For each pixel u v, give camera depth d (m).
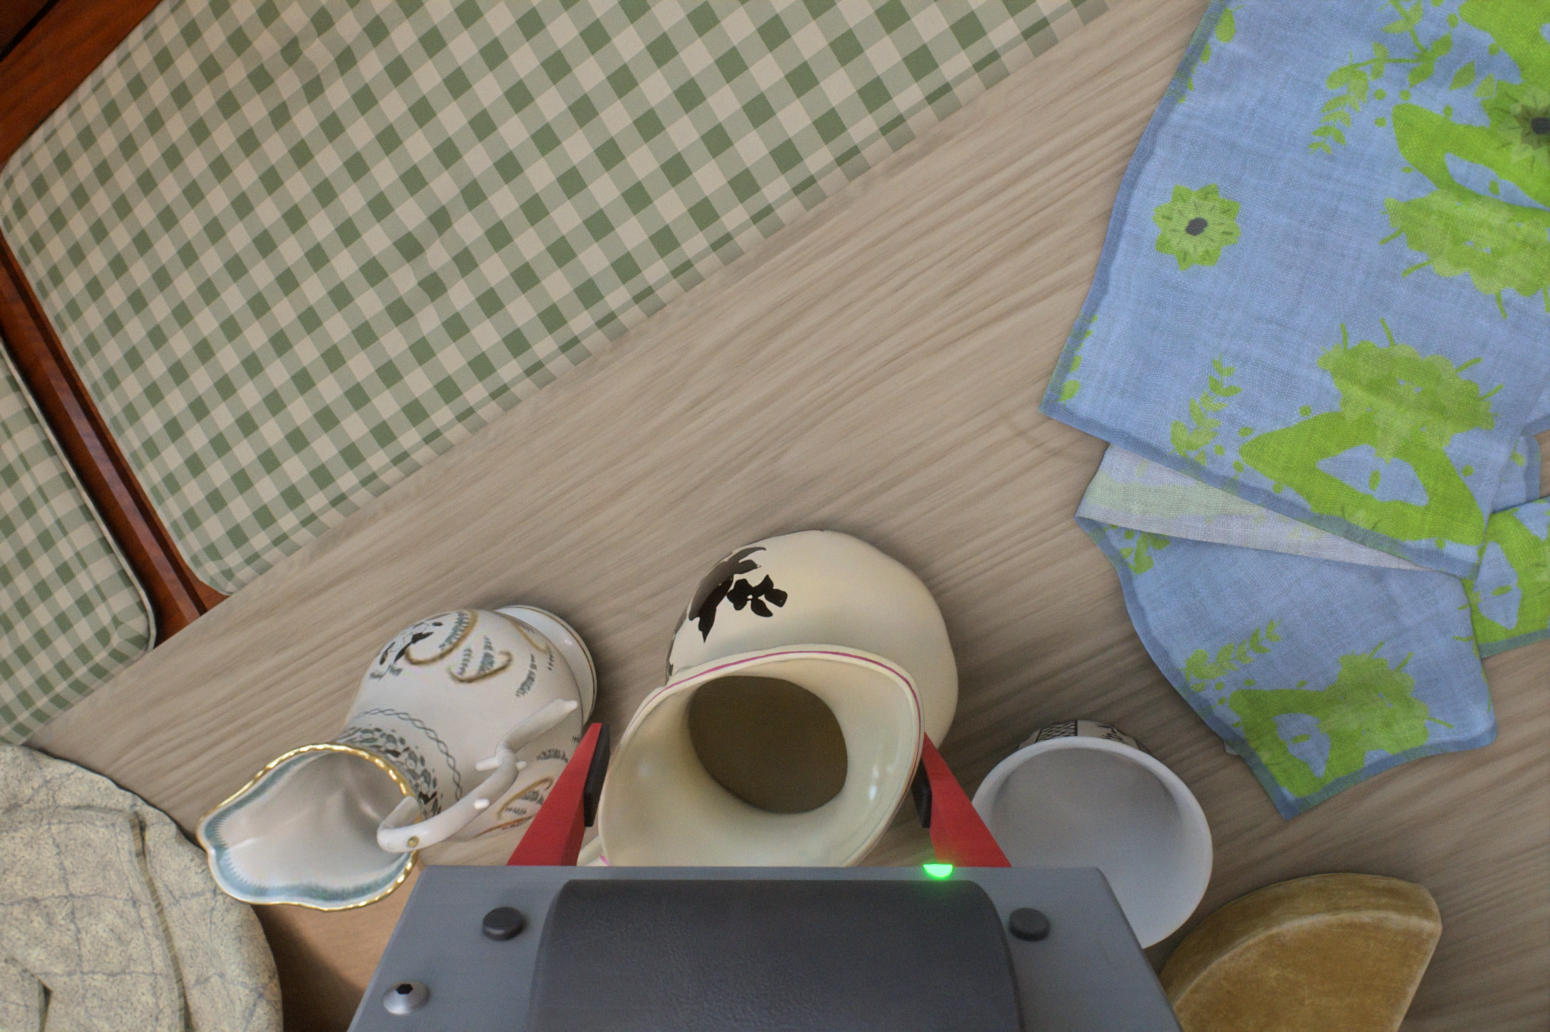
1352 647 0.315
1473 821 0.331
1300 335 0.297
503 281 0.675
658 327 0.374
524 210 0.661
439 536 0.409
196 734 0.459
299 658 0.436
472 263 0.678
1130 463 0.326
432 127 0.665
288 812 0.310
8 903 0.469
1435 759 0.331
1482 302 0.282
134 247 0.745
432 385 0.704
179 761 0.464
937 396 0.351
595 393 0.382
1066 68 0.323
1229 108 0.312
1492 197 0.287
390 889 0.295
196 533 0.779
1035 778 0.359
